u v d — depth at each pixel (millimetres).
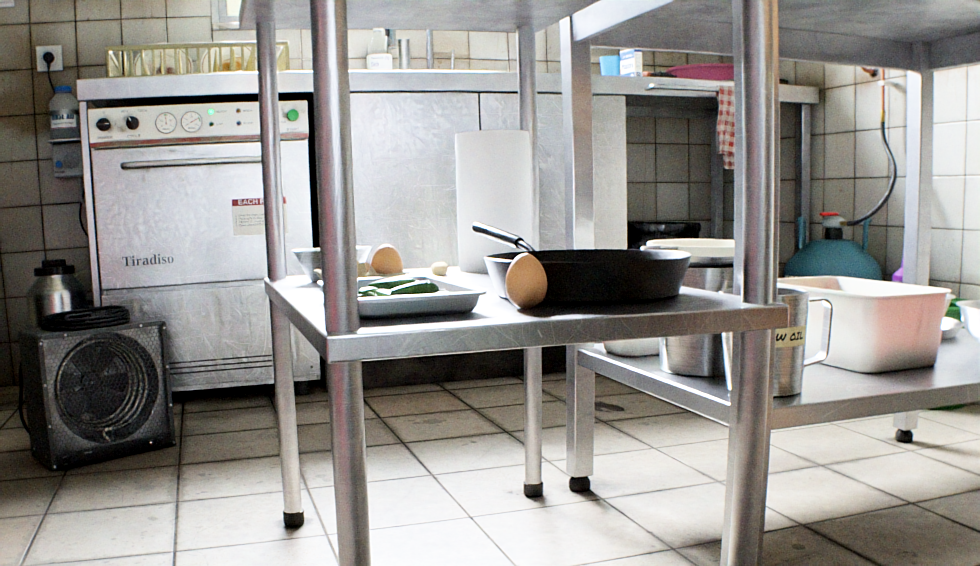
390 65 2788
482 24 1365
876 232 2491
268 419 2198
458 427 2054
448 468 1737
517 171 1300
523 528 1398
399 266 1076
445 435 1987
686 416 2069
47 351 1739
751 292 855
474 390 2453
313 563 1287
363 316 819
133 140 2177
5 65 2578
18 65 2589
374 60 2769
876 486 1496
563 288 884
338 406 764
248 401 2415
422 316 832
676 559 1242
